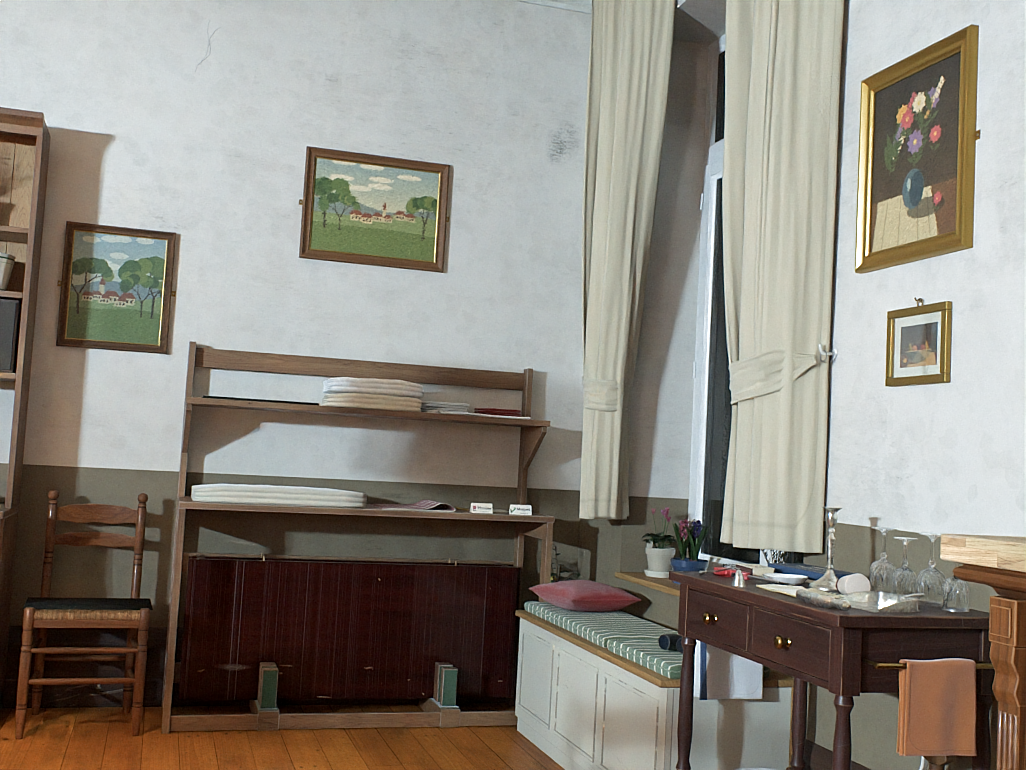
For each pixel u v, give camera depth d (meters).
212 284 4.764
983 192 2.741
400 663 4.666
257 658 4.499
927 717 2.378
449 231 5.082
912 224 2.983
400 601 4.679
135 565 4.493
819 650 2.491
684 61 4.914
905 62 3.038
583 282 4.749
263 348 4.813
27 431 4.523
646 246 4.589
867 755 3.015
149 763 3.792
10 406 4.509
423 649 4.698
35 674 4.270
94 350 4.613
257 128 4.853
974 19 2.819
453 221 5.089
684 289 4.858
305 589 4.568
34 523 4.514
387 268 4.989
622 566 4.709
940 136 2.899
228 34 4.837
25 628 4.017
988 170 2.729
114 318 4.634
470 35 5.158
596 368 4.619
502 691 4.788
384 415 4.593
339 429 4.891
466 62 5.146
